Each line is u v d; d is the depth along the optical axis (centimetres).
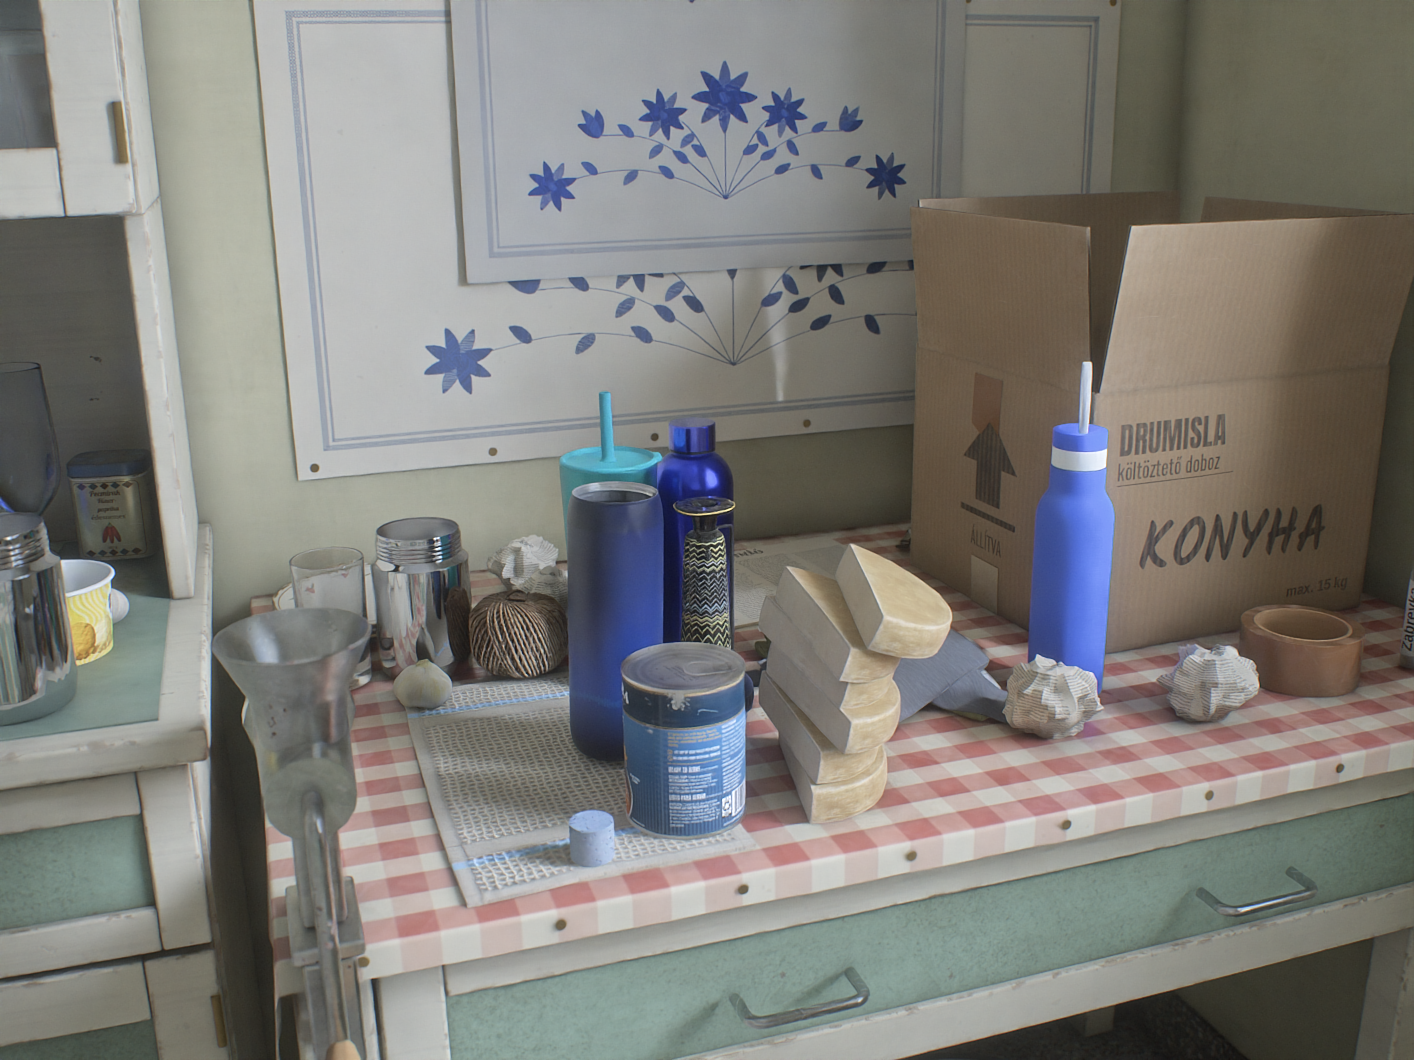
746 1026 100.2
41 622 94.3
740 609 139.3
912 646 94.3
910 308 162.8
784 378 160.1
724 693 93.7
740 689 95.3
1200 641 130.2
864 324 161.5
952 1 153.7
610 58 143.5
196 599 120.1
